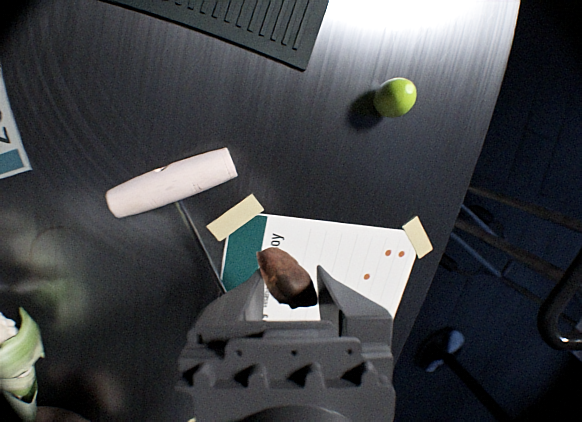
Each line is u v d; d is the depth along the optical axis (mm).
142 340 272
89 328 256
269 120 236
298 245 276
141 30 196
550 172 1538
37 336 218
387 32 234
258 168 246
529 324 1958
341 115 247
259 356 105
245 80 223
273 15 209
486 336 1856
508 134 1387
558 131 1464
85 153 212
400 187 282
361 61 237
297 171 254
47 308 242
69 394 274
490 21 249
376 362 105
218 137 231
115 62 198
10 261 222
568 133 1488
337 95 241
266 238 266
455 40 248
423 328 1672
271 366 105
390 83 219
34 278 231
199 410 101
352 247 290
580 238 1809
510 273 1711
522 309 1868
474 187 821
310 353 104
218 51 212
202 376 100
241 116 230
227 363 105
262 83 226
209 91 219
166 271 256
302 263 283
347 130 253
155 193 207
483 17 246
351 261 295
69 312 247
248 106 229
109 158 218
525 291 1171
